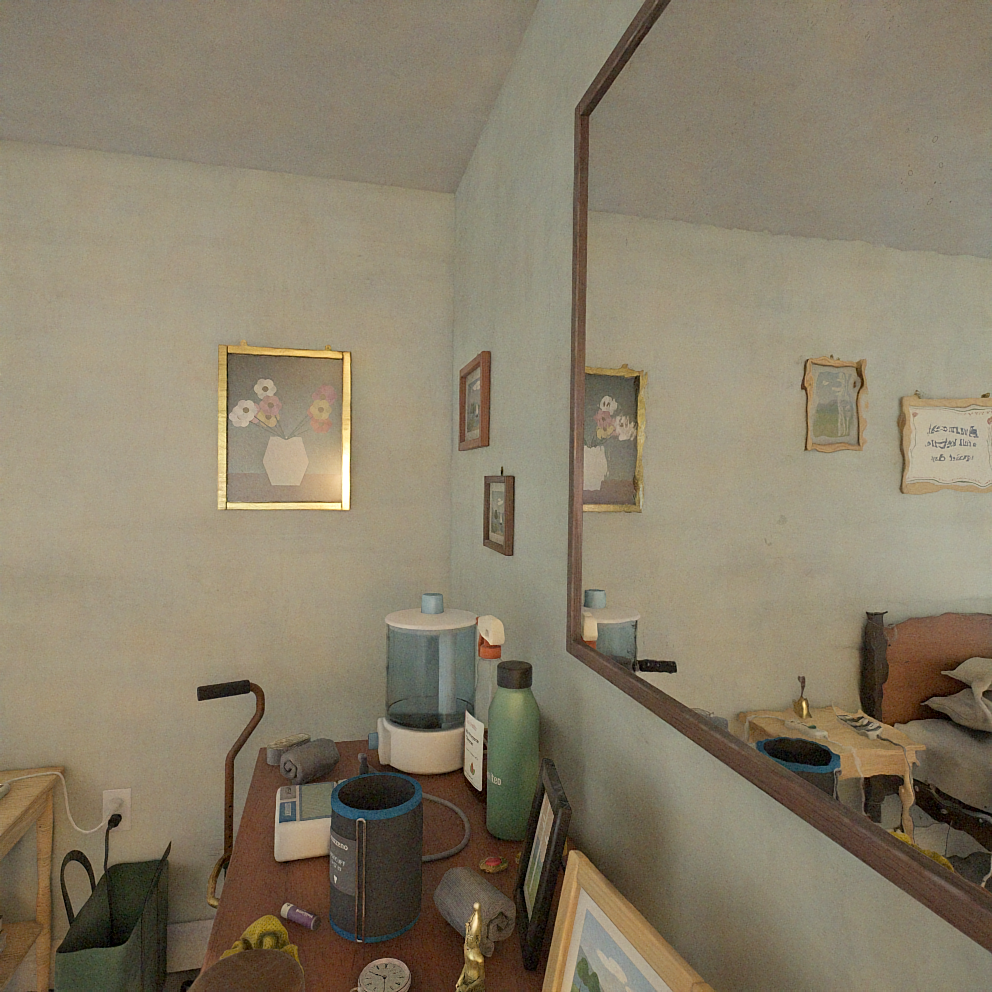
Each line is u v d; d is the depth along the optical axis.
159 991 1.719
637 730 0.787
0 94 1.523
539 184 1.187
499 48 1.338
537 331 1.189
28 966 1.749
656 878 0.737
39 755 1.762
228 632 1.871
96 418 1.784
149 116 1.606
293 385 1.897
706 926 0.640
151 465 1.818
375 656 1.971
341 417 1.931
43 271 1.749
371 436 1.959
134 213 1.799
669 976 0.482
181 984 1.790
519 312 1.304
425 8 1.228
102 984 1.458
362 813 0.719
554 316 1.099
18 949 1.610
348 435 1.921
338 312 1.932
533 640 1.190
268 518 1.893
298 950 0.707
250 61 1.391
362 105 1.546
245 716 1.885
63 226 1.759
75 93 1.515
